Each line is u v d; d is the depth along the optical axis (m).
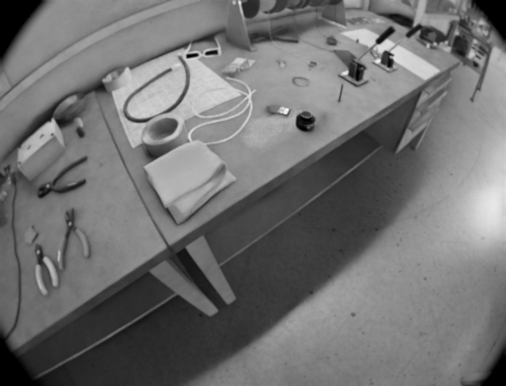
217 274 0.806
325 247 1.315
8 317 0.360
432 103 1.066
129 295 1.016
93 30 0.673
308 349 1.040
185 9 0.856
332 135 0.627
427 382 0.851
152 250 0.477
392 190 1.489
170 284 0.650
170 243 0.485
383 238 1.323
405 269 1.215
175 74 0.819
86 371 0.923
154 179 0.535
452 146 1.707
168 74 0.824
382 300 1.139
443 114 1.936
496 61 3.357
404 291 1.151
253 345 1.062
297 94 0.723
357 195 1.478
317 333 1.080
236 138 0.628
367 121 0.675
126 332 1.077
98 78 0.836
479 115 1.992
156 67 0.867
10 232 0.495
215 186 0.532
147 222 0.511
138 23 0.779
